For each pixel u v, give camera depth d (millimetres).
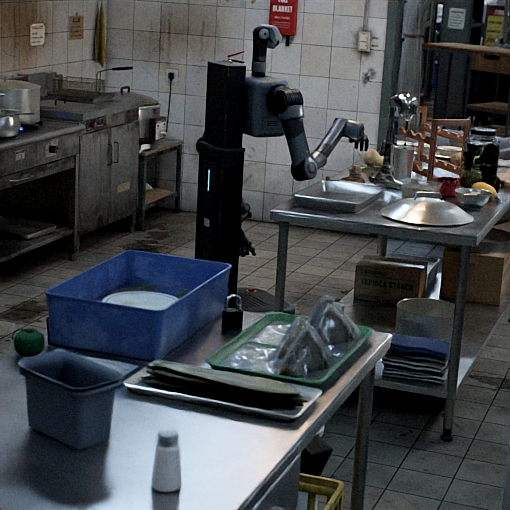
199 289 3096
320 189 5052
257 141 8116
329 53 7816
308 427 2580
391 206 4719
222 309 3317
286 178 8103
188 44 8134
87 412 2376
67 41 7821
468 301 5843
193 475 2315
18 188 7047
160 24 8172
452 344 4584
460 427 4818
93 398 2376
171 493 2234
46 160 6491
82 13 7958
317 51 7841
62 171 6924
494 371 5494
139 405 2647
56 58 7717
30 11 7342
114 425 2531
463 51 11272
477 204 4917
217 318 3291
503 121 13977
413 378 4725
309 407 2690
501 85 13211
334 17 7754
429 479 4325
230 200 5202
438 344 4760
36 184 7000
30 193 7027
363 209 4785
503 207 4992
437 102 13087
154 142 8074
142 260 3407
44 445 2412
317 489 3342
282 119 5059
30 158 6330
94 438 2413
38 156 6405
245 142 8147
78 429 2377
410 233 4515
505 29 14534
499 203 5052
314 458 3494
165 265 3387
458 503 4148
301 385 2808
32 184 7010
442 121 5351
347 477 4303
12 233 6590
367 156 5738
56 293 3027
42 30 7501
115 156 7299
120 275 3374
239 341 3074
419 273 5660
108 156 7210
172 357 2963
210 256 5288
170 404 2662
